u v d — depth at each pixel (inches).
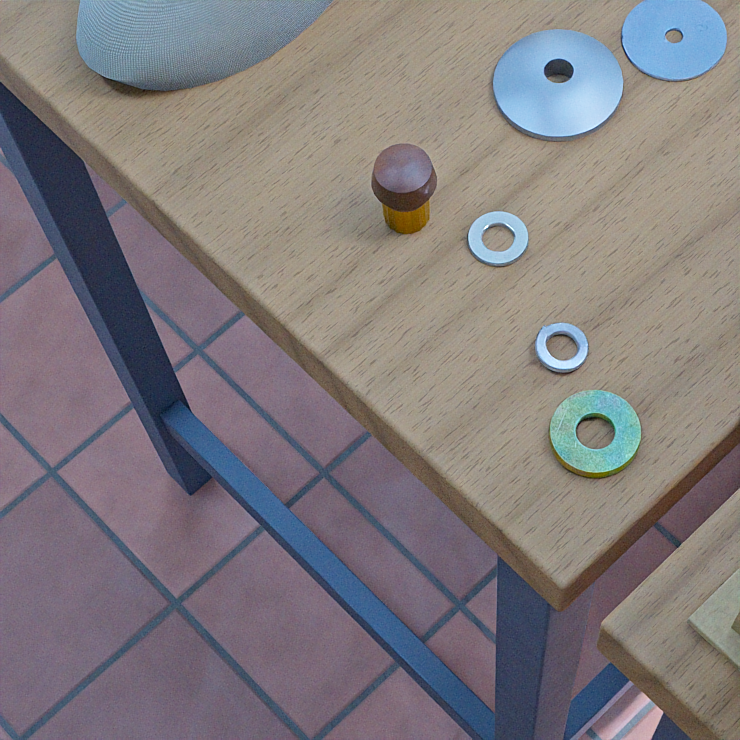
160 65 26.97
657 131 27.05
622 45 27.73
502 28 28.00
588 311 25.77
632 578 59.34
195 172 27.09
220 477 53.61
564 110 26.86
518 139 27.10
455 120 27.29
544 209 26.54
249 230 26.61
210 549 60.43
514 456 24.84
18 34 28.35
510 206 26.59
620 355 25.45
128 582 60.04
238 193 26.89
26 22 28.45
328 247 26.42
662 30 27.76
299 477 61.43
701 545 24.16
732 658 23.26
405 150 25.21
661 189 26.61
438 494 25.80
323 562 52.05
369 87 27.63
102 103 27.71
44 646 59.19
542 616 30.99
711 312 25.68
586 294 25.89
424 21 28.12
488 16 28.11
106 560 60.42
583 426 24.99
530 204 26.59
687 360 25.37
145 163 27.20
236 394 62.91
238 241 26.53
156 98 27.71
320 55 27.93
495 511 24.50
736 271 25.95
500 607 33.28
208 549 60.43
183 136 27.38
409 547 60.15
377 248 26.38
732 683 23.31
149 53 26.73
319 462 61.66
